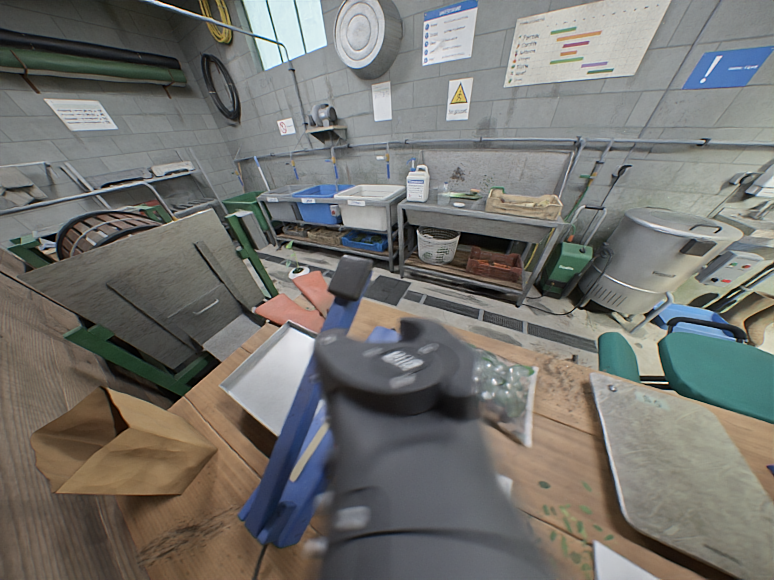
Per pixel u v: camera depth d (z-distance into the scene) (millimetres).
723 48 878
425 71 1527
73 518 256
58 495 267
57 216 1885
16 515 216
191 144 2719
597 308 1727
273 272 2601
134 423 261
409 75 1589
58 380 484
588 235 1736
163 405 845
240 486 337
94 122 1923
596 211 1598
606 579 225
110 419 315
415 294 2060
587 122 1300
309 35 1759
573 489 303
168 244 770
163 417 343
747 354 672
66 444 269
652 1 891
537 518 291
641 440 320
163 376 837
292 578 253
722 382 629
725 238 945
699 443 305
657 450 306
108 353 662
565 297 1871
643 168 1303
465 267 2061
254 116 2520
